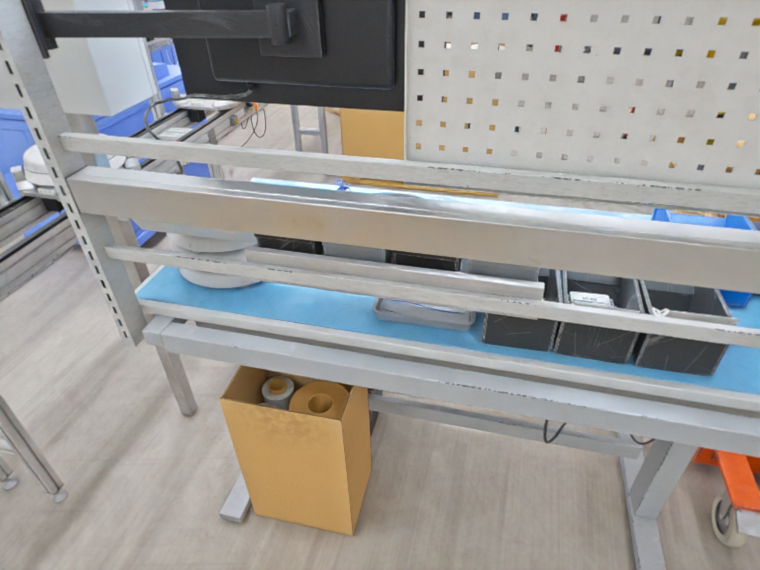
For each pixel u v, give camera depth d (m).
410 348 1.102
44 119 0.914
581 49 0.683
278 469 1.570
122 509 1.816
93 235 1.062
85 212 1.010
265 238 1.037
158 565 1.658
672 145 0.727
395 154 3.715
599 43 0.674
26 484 1.902
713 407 1.079
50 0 1.121
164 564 1.660
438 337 1.118
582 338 1.025
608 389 1.121
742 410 1.065
